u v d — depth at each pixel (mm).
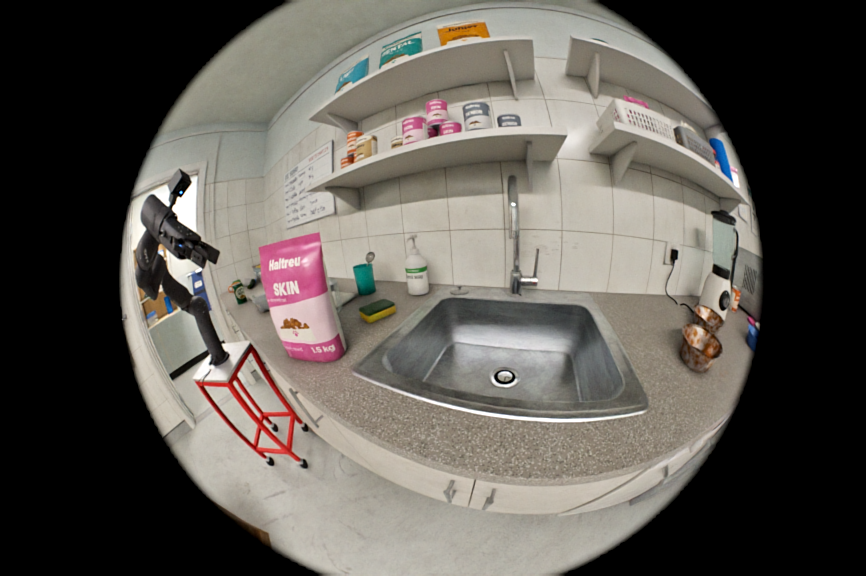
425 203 729
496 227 661
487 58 326
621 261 511
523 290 653
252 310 618
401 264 854
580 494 171
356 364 347
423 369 527
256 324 497
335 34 335
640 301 444
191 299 347
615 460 95
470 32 275
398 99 574
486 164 602
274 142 1012
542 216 589
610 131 261
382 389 290
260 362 676
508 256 676
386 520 377
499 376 503
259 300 645
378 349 398
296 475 495
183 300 278
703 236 264
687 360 144
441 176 673
